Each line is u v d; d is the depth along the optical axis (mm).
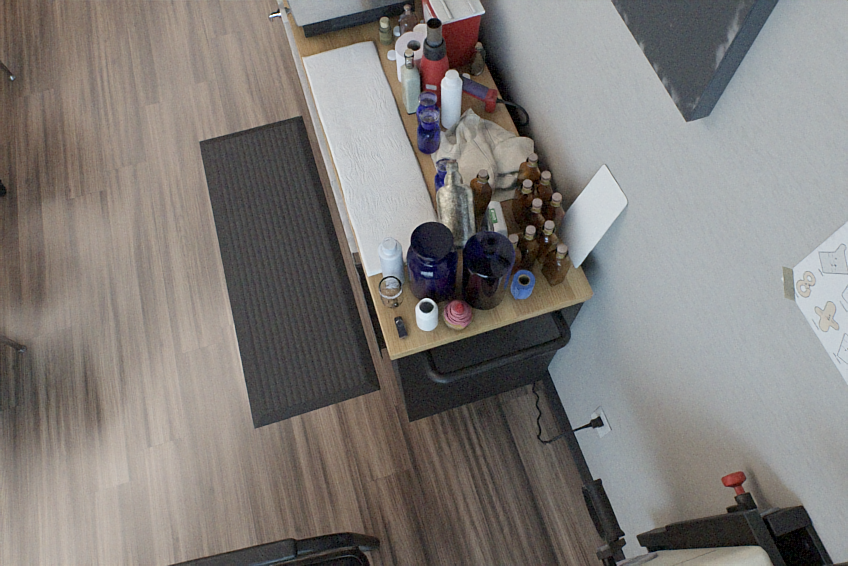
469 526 1993
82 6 3019
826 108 670
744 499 990
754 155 802
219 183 2554
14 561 1972
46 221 2504
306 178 2558
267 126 2682
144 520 2017
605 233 1327
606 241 1334
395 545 1973
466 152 1476
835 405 788
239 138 2650
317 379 2196
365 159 1503
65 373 2232
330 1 1562
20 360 2256
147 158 2628
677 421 1247
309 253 2409
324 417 2149
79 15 2993
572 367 1831
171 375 2222
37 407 2181
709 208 932
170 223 2490
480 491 2038
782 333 849
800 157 726
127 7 3011
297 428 2135
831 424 806
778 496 972
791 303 814
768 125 762
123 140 2670
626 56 1038
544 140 1522
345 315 2297
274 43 2895
